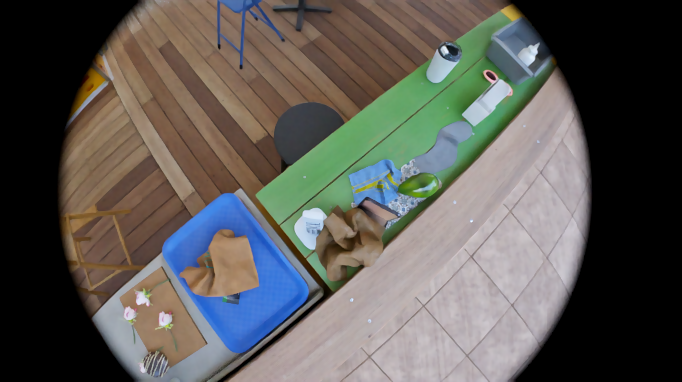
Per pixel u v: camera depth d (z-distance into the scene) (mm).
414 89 818
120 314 689
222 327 666
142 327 680
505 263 1605
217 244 640
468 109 759
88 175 1721
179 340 676
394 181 723
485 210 676
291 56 1957
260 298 695
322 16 2063
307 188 737
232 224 741
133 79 1918
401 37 2019
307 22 2045
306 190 736
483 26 900
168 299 703
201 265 711
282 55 1960
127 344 667
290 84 1896
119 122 1824
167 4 2133
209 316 664
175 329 683
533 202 1706
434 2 2140
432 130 784
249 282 655
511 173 703
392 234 709
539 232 1655
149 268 726
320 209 724
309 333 603
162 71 1931
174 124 1816
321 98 1870
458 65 846
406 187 692
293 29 2025
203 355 672
